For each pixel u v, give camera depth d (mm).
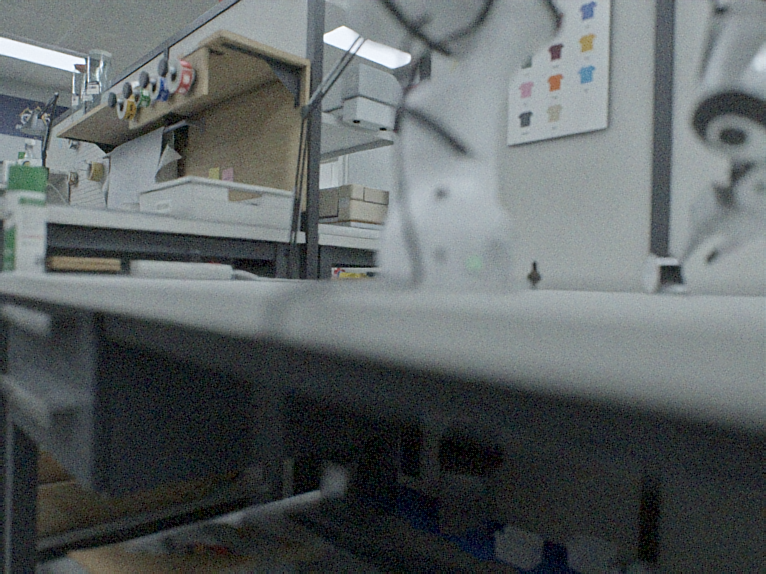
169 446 754
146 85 1569
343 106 1813
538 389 258
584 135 1406
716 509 1176
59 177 3320
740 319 167
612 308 195
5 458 1144
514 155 1553
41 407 731
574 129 1412
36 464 1044
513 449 1538
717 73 596
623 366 192
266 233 1518
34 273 1037
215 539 1071
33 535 1042
